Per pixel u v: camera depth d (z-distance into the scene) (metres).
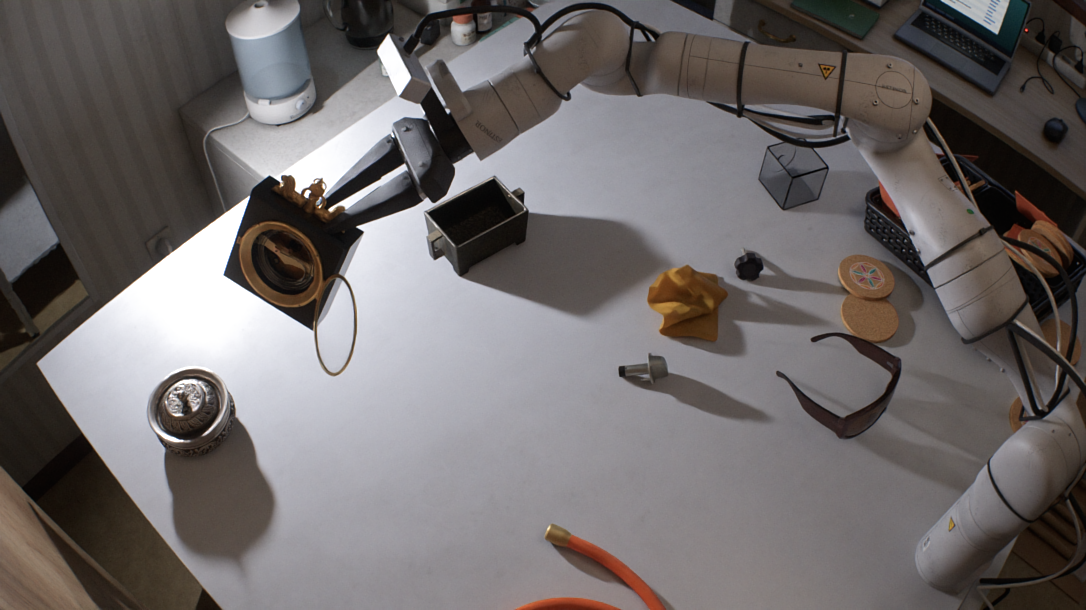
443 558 1.041
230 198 1.871
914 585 1.009
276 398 1.173
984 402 1.172
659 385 1.192
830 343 1.235
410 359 1.214
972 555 0.909
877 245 1.351
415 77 0.797
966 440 1.135
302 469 1.109
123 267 1.892
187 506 1.071
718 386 1.191
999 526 0.841
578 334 1.242
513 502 1.087
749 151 1.476
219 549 1.037
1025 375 0.769
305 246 0.952
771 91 0.842
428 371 1.203
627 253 1.333
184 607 1.864
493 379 1.196
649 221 1.373
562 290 1.289
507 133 0.902
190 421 1.072
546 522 1.071
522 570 1.033
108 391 1.172
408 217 1.374
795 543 1.051
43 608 0.750
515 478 1.107
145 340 1.228
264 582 1.013
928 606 0.989
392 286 1.291
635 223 1.370
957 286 0.806
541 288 1.291
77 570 1.190
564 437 1.144
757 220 1.378
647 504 1.086
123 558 1.927
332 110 1.748
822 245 1.349
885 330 1.241
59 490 2.026
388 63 0.833
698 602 1.007
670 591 1.016
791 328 1.251
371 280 1.298
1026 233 1.205
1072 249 1.216
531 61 0.882
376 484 1.099
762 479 1.106
